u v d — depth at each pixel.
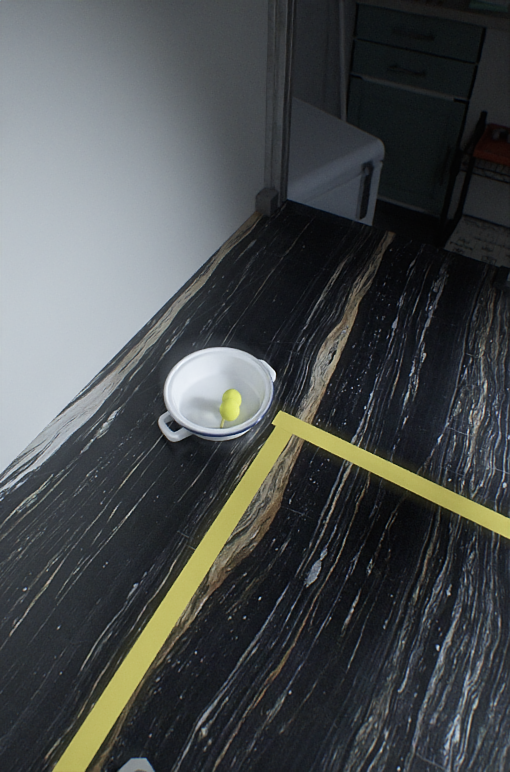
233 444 0.903
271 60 1.168
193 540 0.796
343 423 0.930
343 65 2.404
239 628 0.718
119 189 0.901
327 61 2.506
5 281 0.760
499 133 2.372
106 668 0.688
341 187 1.673
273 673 0.684
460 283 1.166
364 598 0.744
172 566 0.771
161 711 0.658
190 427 0.875
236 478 0.862
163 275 1.086
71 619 0.725
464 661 0.694
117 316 0.999
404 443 0.905
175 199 1.043
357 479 0.861
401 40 2.534
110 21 0.778
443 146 2.689
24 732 0.644
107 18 0.772
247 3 1.049
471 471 0.871
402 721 0.652
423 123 2.681
